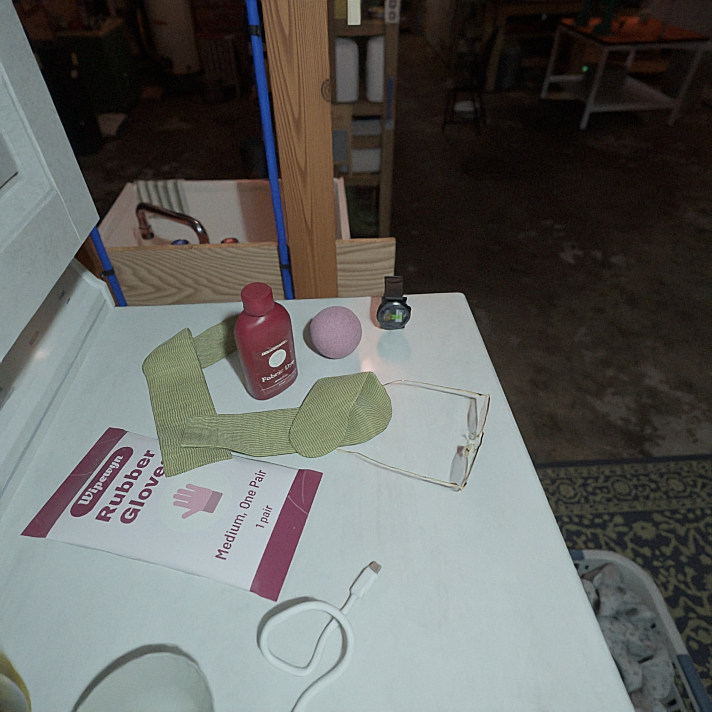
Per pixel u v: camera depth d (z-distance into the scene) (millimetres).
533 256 3240
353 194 3083
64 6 4967
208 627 404
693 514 1856
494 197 3907
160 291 1011
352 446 539
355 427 549
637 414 2225
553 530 467
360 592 415
